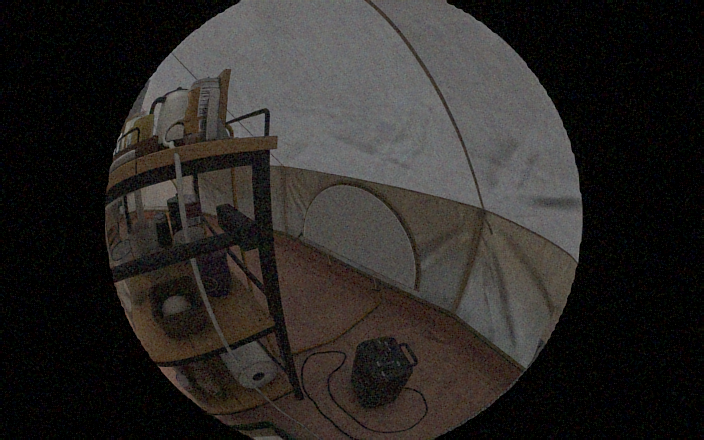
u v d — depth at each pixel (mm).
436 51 268
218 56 486
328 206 1199
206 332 320
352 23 292
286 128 838
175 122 338
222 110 374
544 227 407
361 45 343
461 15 129
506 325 562
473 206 696
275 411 471
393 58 348
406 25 247
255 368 445
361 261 1126
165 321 246
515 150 319
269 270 365
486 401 376
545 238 430
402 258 953
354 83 458
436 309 884
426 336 851
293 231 1514
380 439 360
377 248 1036
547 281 414
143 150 252
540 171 287
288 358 453
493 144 375
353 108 546
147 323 260
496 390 414
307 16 292
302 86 535
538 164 280
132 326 465
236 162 282
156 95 756
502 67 179
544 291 420
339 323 951
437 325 888
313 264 1417
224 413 311
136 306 284
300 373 668
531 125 225
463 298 779
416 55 316
